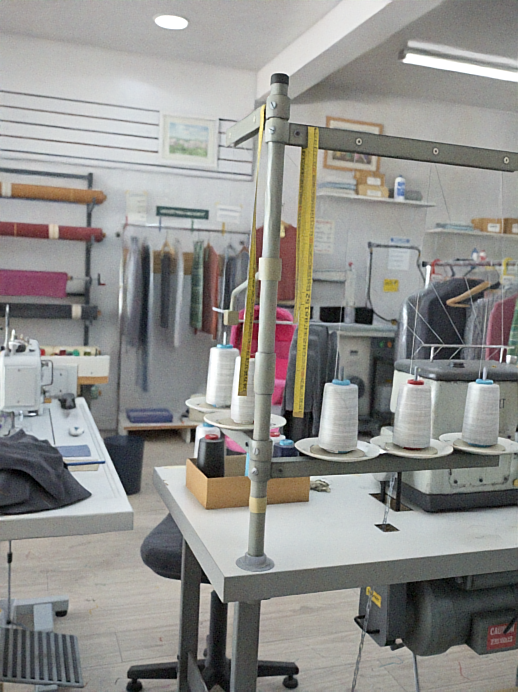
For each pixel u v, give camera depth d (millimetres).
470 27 4161
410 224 5875
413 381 1084
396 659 2203
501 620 1349
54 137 4844
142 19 4296
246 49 4760
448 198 5970
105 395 5179
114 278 5106
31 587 2575
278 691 2000
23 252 4877
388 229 5811
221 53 4873
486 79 5170
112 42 4755
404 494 1371
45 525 1246
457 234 5999
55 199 4557
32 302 4934
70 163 4897
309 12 4052
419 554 1104
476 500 1330
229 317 1165
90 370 3203
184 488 1386
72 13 4252
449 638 1337
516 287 3008
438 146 1053
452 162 1065
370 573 1066
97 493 1389
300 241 1021
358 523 1233
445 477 1307
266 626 2372
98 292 5079
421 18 4059
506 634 1356
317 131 982
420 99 5776
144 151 5059
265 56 4891
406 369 1369
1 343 4895
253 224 1008
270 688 2013
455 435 1202
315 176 986
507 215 6191
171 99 5082
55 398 2381
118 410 4926
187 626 1467
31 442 1362
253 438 1016
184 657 1473
